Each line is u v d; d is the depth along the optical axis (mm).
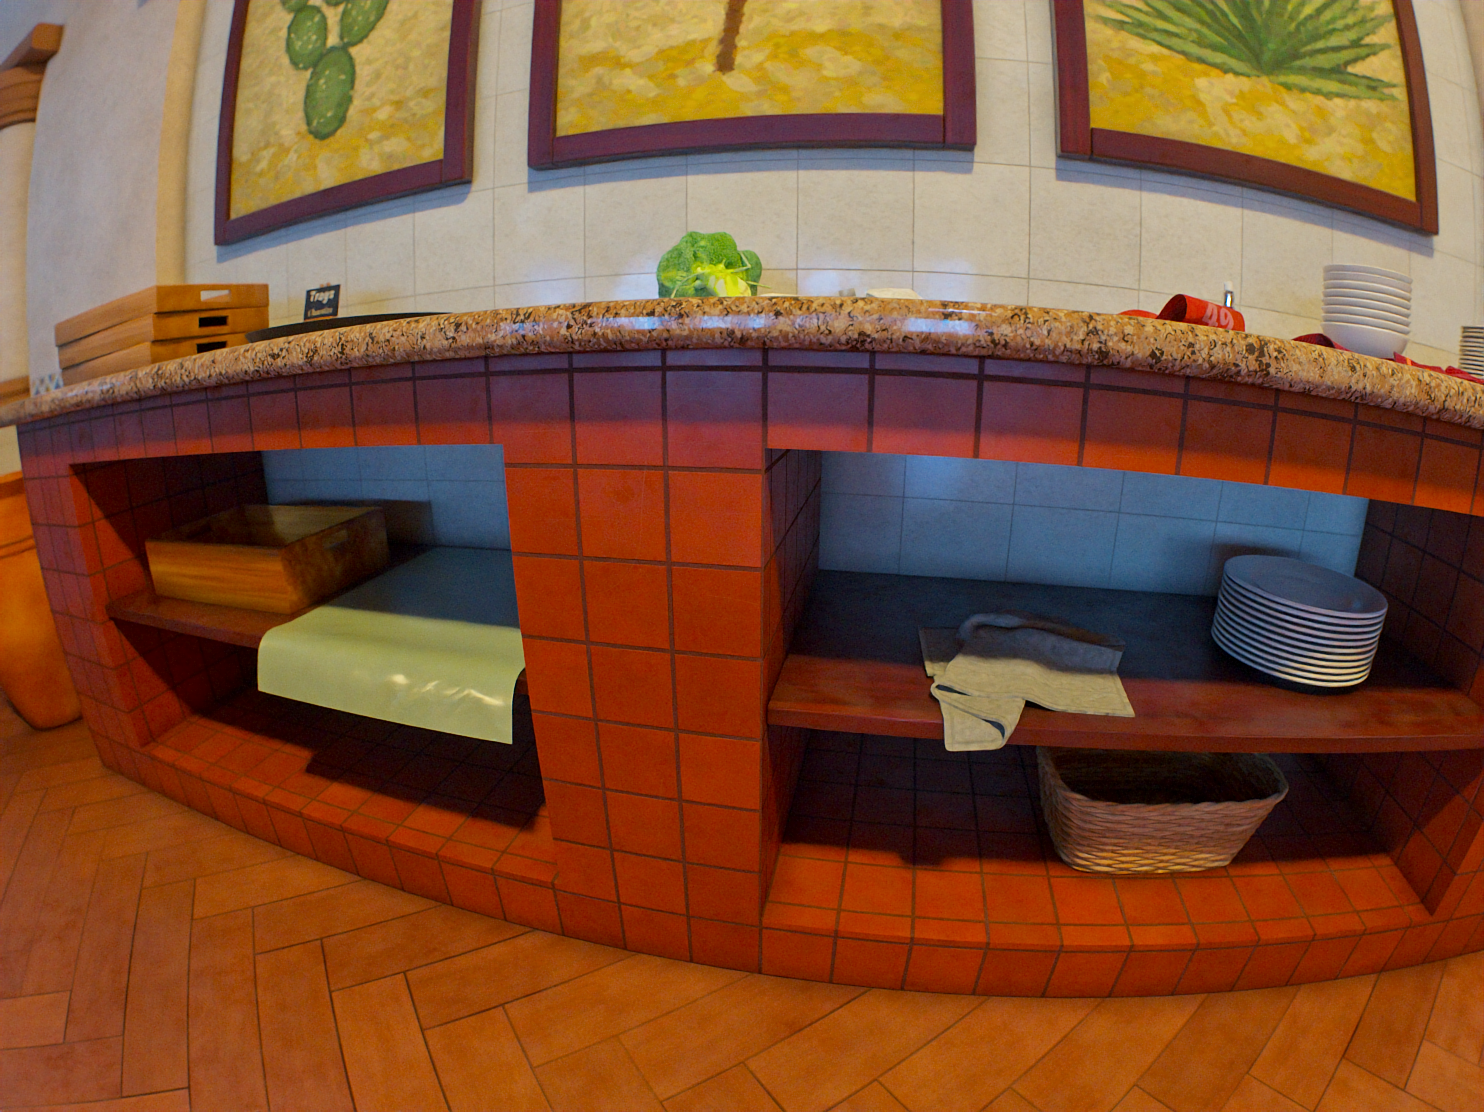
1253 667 887
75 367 980
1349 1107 558
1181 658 927
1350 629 744
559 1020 843
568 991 895
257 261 1338
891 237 1109
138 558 1152
